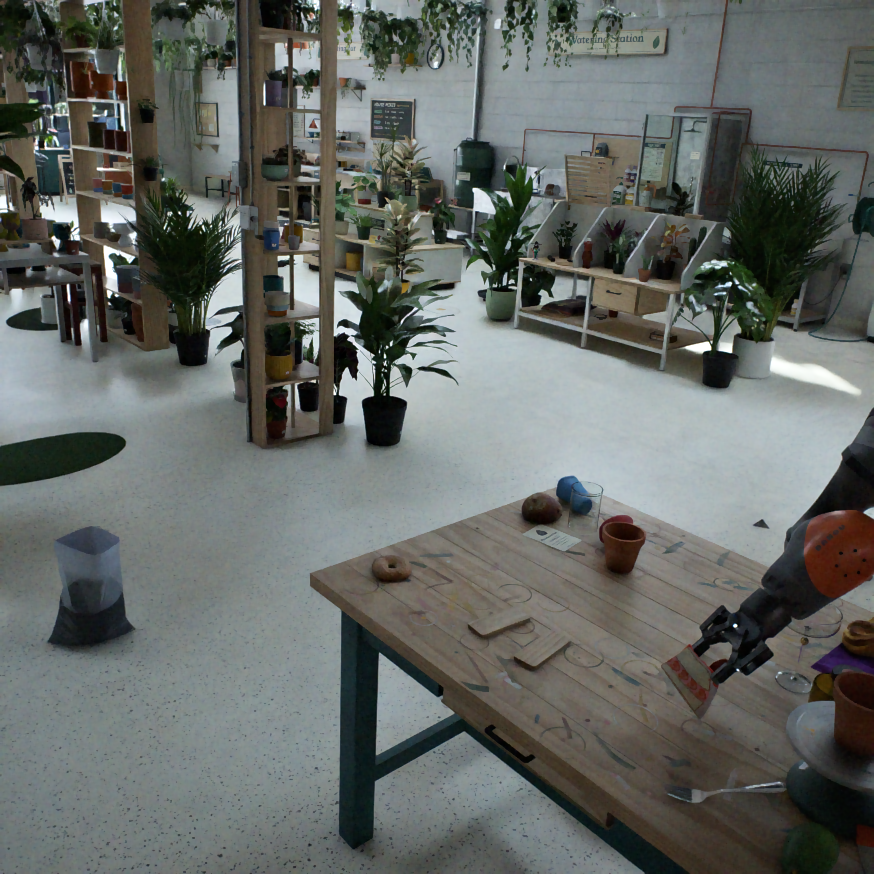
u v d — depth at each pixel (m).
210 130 17.077
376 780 2.122
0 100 8.023
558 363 6.541
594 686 1.560
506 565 1.970
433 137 12.256
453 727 2.273
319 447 4.647
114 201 6.144
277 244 4.326
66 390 5.326
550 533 2.134
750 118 8.611
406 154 8.775
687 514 4.083
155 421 4.891
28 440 4.503
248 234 4.254
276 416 4.658
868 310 8.158
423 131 12.390
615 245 7.096
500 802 2.289
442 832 2.181
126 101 5.660
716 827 1.254
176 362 6.029
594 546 2.082
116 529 3.633
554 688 1.548
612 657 1.649
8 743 2.393
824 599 1.383
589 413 5.442
